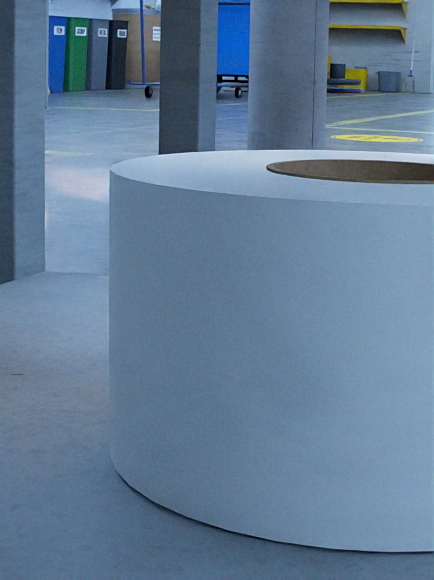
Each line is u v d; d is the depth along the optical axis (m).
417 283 0.331
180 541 0.356
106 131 5.377
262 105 2.146
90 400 0.500
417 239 0.329
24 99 0.753
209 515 0.367
